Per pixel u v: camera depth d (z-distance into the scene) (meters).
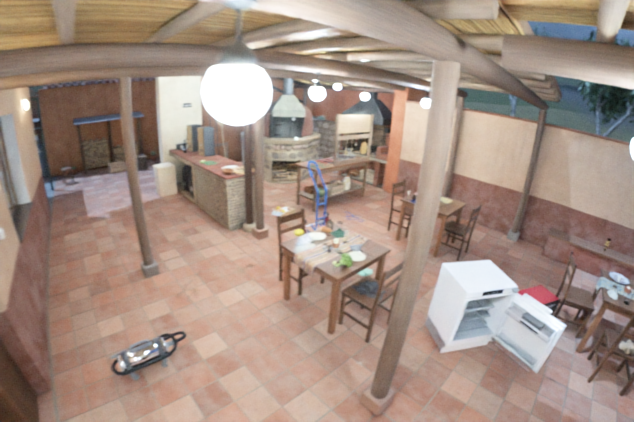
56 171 7.708
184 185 6.585
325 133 9.702
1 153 2.691
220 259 4.203
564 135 4.205
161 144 6.568
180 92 6.417
